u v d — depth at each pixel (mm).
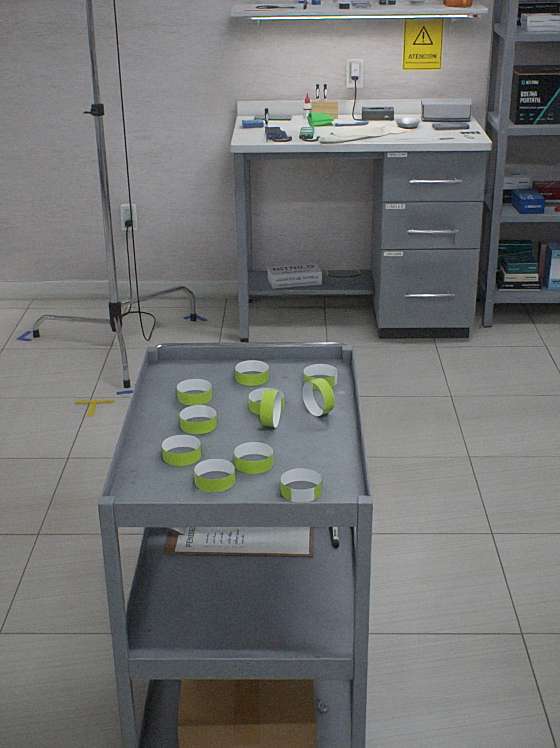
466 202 4098
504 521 3167
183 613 2004
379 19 4322
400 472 3434
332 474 1835
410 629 2722
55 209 4696
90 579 2932
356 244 4746
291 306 4762
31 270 4824
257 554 2169
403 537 3099
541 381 4031
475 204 4101
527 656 2625
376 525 3156
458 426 3715
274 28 4344
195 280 4825
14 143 4569
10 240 4763
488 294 4447
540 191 4438
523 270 4484
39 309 4769
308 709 1977
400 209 4114
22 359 4275
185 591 2065
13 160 4602
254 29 4347
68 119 4520
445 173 4049
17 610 2812
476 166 4035
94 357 4284
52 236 4752
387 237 4165
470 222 4133
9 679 2571
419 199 4095
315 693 2268
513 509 3226
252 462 1831
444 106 4268
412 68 4404
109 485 1785
